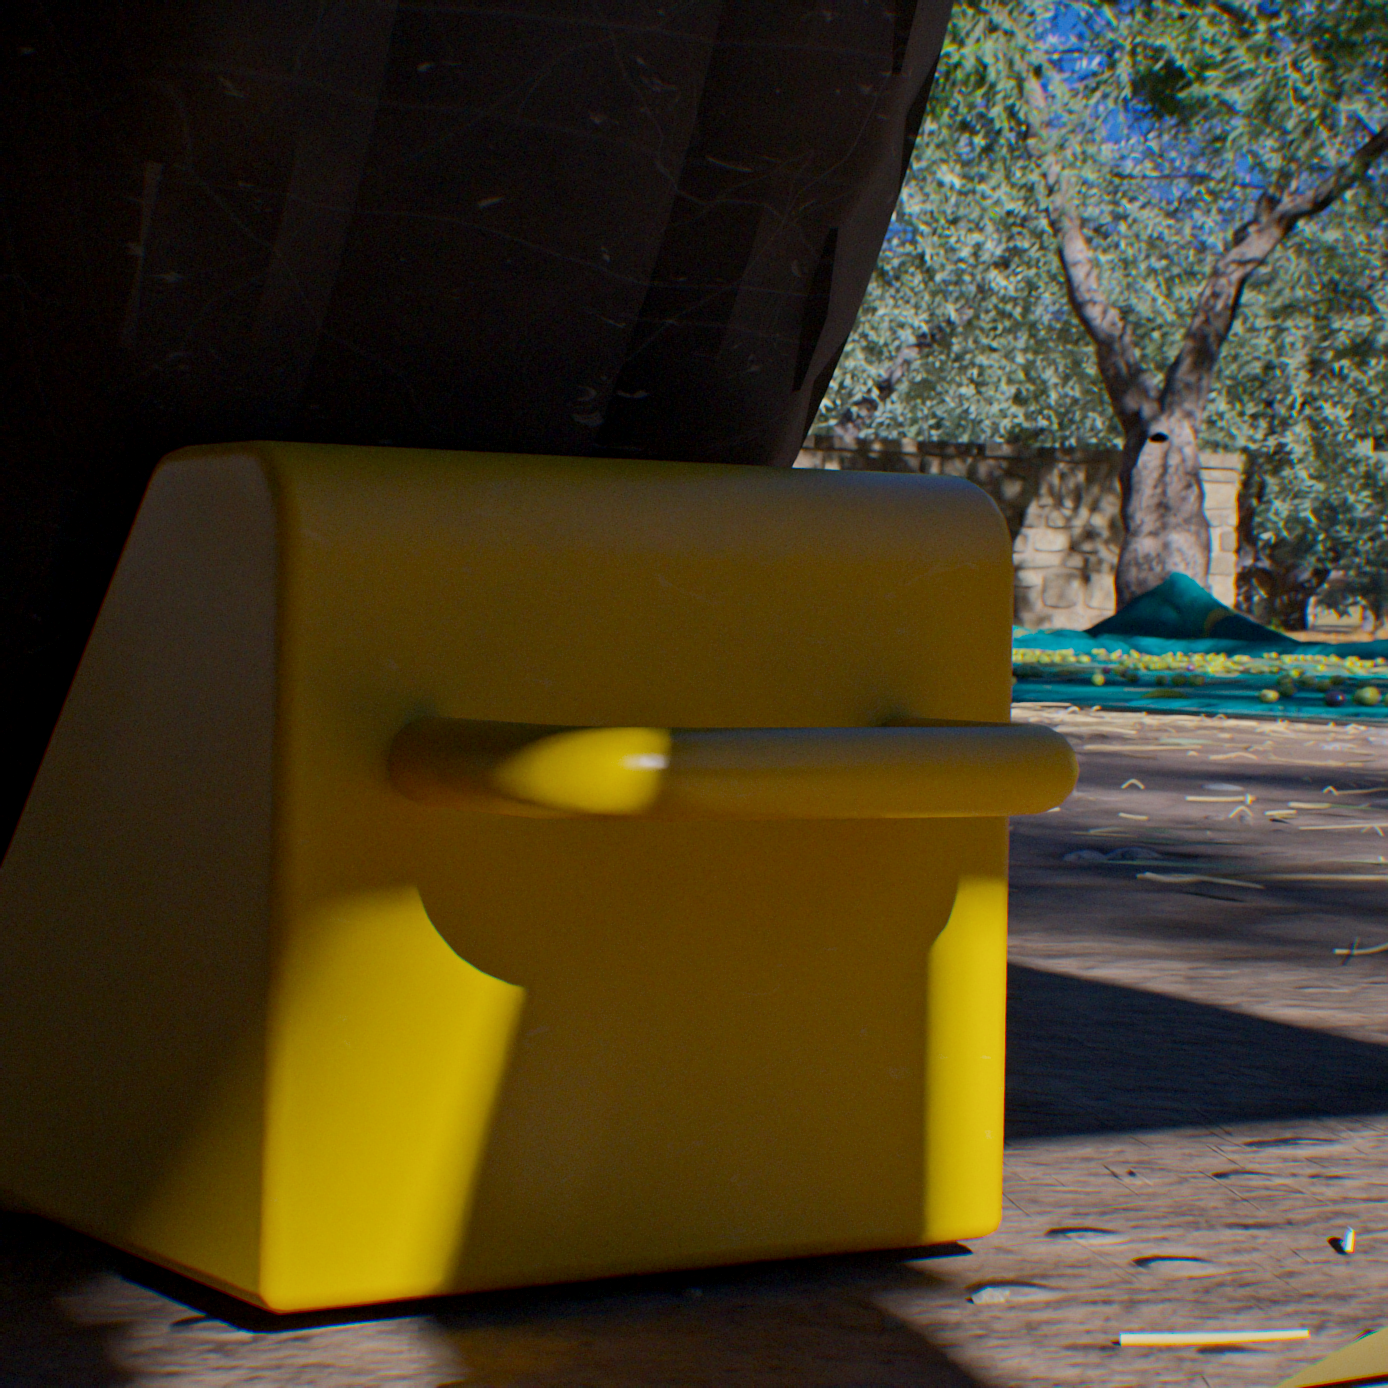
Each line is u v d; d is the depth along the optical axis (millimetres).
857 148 431
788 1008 396
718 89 421
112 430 406
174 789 383
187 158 392
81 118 392
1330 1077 593
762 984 394
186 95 386
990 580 410
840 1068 400
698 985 389
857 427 23822
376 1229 368
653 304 434
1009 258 24071
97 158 393
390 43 398
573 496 381
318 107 394
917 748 358
